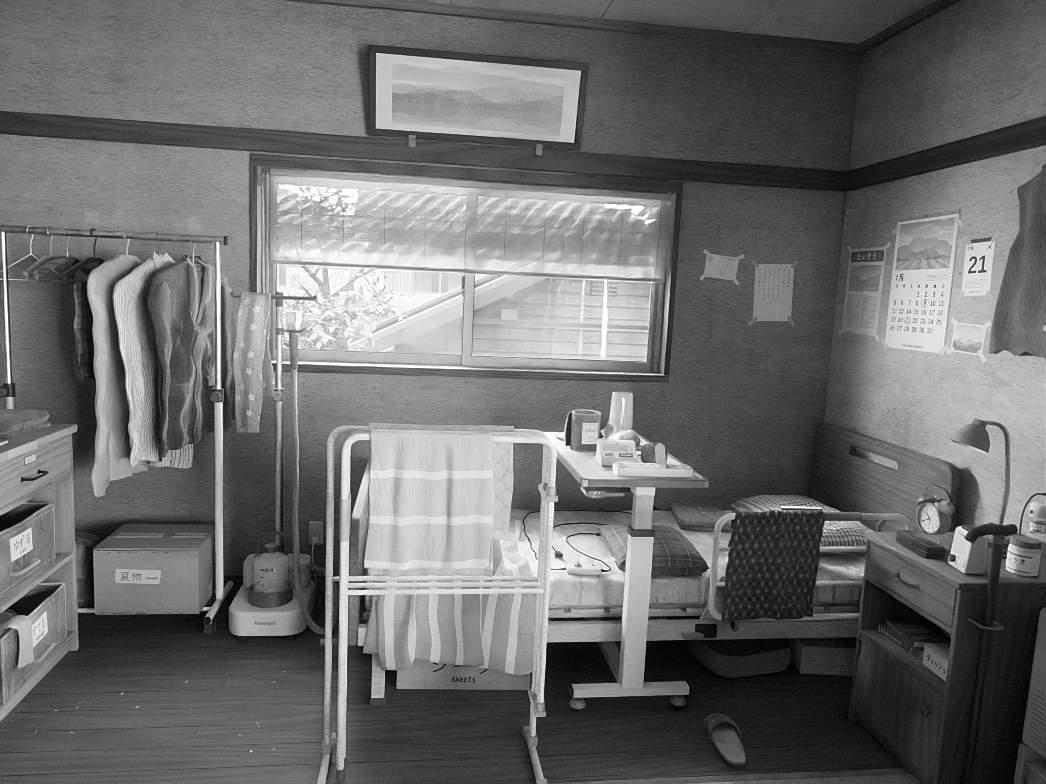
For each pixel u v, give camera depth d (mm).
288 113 2961
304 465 3153
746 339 3331
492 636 2357
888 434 2964
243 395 2744
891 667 2189
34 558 2345
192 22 2873
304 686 2450
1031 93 2314
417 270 3129
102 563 2677
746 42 3139
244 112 2940
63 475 2475
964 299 2573
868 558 2316
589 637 2415
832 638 2738
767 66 3181
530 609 2370
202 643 2711
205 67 2900
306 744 2140
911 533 2205
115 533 2830
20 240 2897
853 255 3234
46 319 2947
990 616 1895
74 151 2880
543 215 3155
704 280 3270
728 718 2265
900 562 2161
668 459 2587
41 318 2944
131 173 2916
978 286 2509
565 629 2401
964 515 2545
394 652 2300
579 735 2244
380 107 2955
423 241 3114
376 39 2966
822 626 2519
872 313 3088
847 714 2429
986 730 1987
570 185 3123
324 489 3177
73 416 3008
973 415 2517
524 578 2079
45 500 2536
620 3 2877
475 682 2469
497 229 3151
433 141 3046
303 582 2920
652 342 3349
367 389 3145
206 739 2143
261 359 2734
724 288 3286
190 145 2910
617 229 3204
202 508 3122
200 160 2942
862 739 2291
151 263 2634
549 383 3242
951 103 2662
